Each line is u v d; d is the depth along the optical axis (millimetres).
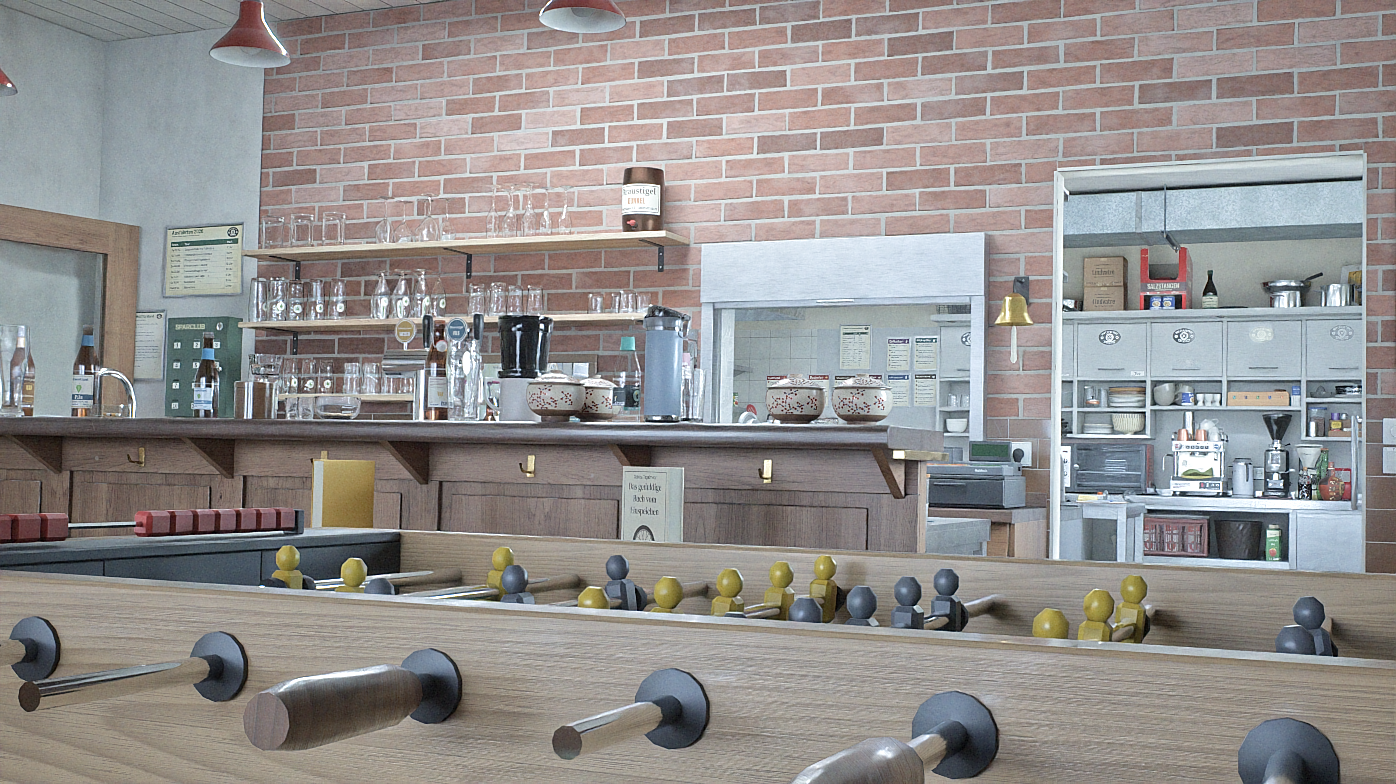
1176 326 9227
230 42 3710
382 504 3596
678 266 5704
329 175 6373
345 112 6355
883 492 3098
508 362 3510
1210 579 1367
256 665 895
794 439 2948
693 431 3035
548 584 1559
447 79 6162
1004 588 1440
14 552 1225
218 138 6621
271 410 3581
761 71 5606
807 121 5522
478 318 3976
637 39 5822
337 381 6303
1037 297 5155
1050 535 5095
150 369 6702
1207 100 4966
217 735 904
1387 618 1307
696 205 5684
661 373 3195
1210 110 4958
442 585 1692
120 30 6719
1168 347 9240
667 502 2834
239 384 3563
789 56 5563
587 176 5876
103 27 6677
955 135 5298
